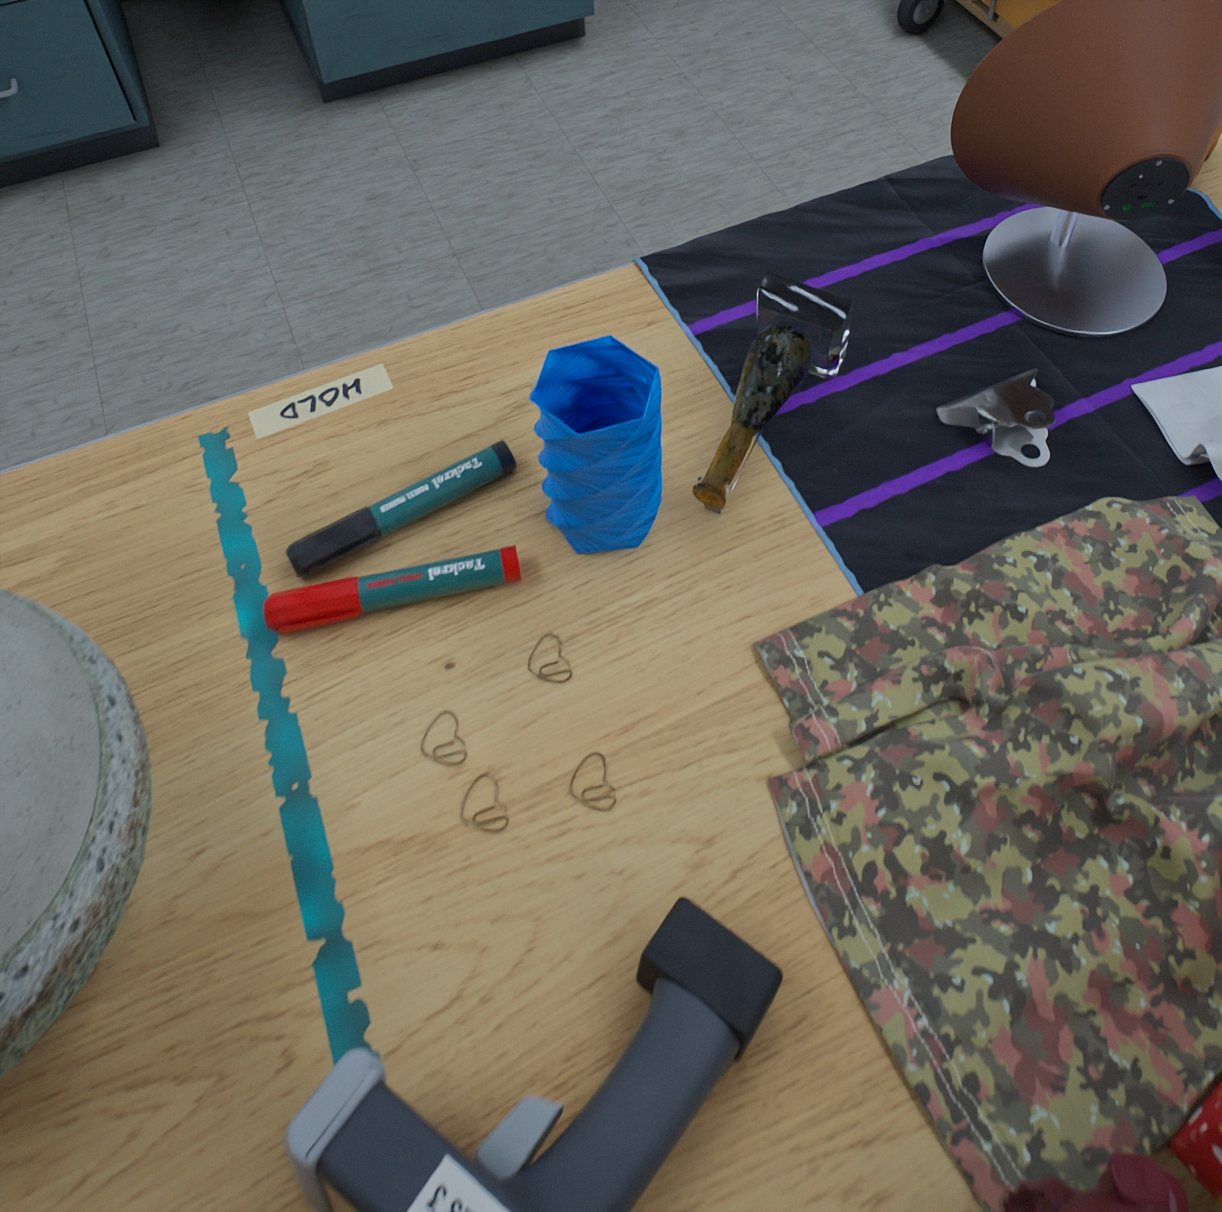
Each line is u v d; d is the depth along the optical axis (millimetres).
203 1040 511
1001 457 732
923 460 730
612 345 642
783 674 627
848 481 718
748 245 860
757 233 868
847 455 732
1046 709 584
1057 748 574
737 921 547
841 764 591
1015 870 560
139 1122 490
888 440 740
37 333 1924
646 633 647
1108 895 552
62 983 440
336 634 644
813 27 2577
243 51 2484
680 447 735
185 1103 495
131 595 658
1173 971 528
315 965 531
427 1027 516
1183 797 575
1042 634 642
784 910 551
